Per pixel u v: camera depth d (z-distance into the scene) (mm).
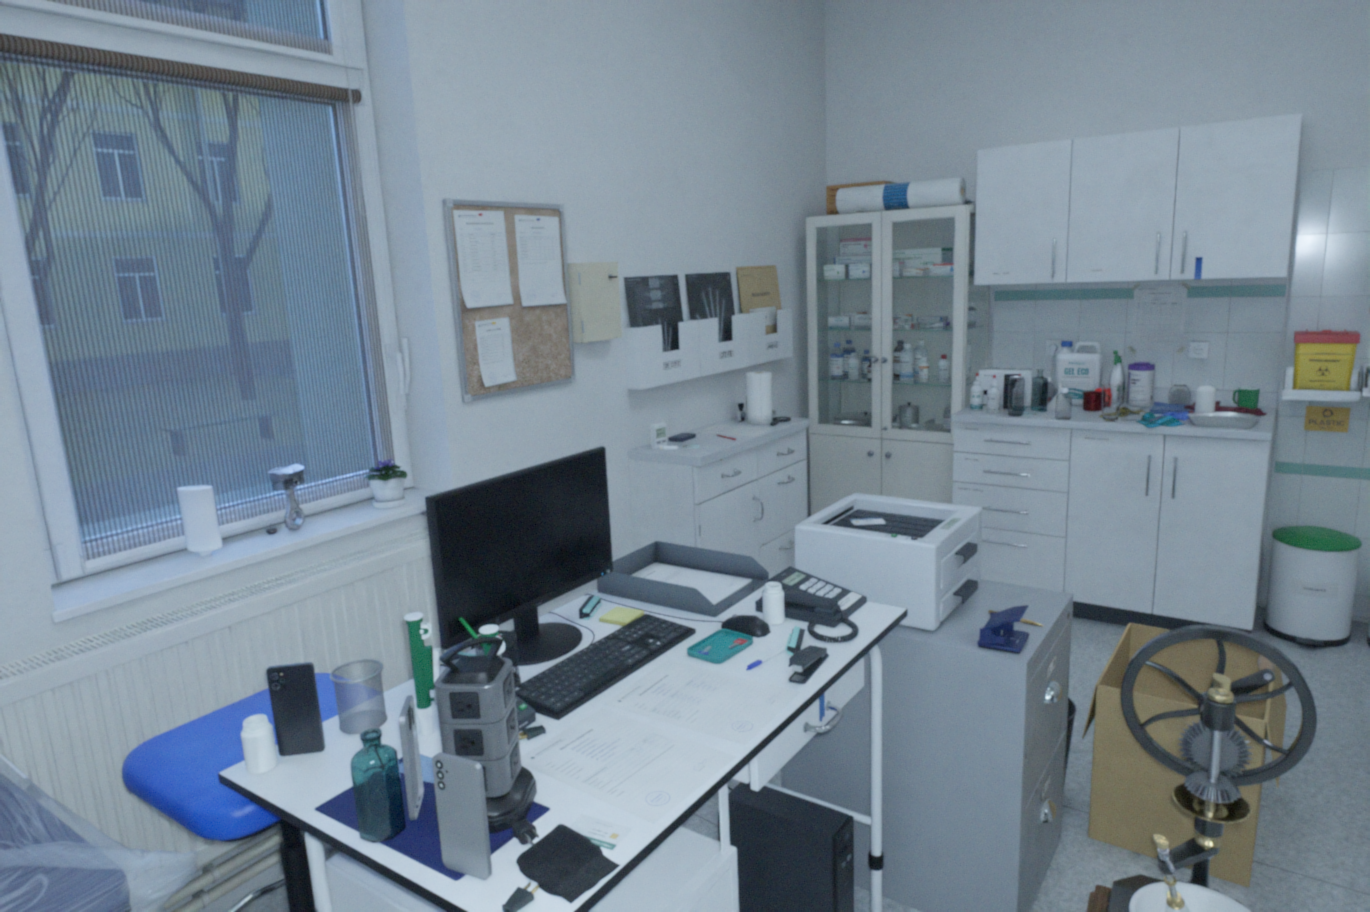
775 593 1919
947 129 4298
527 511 1802
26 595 1847
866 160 4559
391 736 1529
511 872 1166
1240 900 2172
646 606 2071
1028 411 3935
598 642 1823
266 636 2161
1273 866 2285
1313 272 3581
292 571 2295
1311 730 1790
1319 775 2666
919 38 4290
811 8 4413
